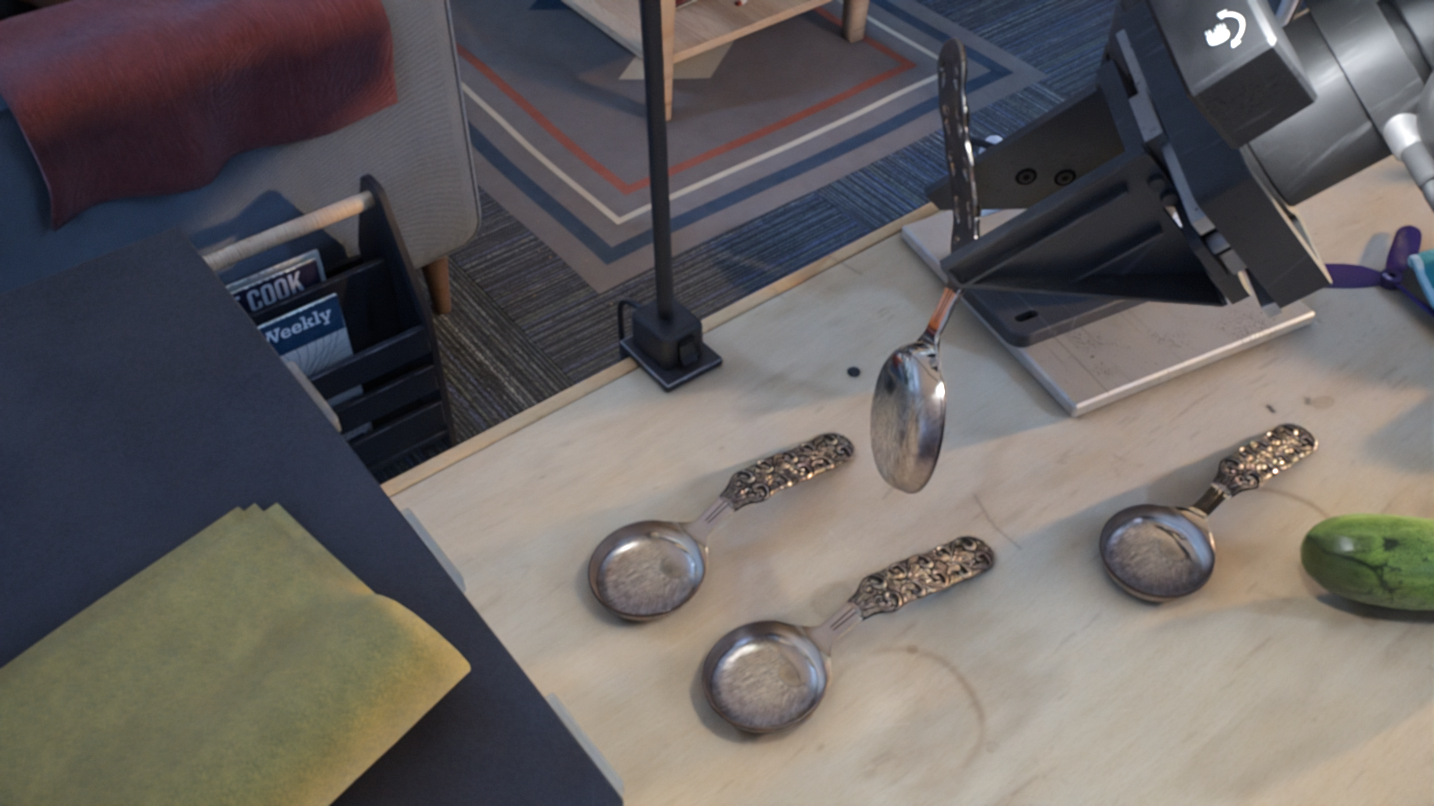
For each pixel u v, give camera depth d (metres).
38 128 1.375
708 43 2.382
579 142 2.368
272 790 0.298
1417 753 0.565
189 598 0.350
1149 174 0.426
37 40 1.443
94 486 0.387
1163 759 0.561
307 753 0.303
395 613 0.324
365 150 1.694
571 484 0.666
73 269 0.457
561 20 2.679
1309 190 0.426
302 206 1.685
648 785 0.548
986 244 0.446
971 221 0.462
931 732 0.568
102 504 0.382
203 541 0.365
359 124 1.664
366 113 1.621
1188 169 0.403
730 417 0.702
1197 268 0.464
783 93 2.497
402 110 1.692
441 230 1.855
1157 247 0.454
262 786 0.298
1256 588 0.627
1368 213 0.842
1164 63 0.431
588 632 0.602
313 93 1.552
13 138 1.395
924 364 0.469
